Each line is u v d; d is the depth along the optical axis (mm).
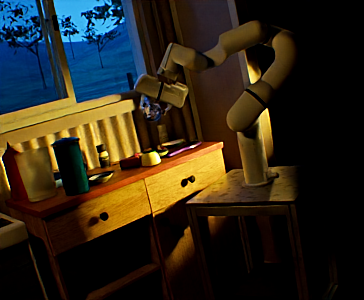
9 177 1806
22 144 1955
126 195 1825
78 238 1690
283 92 3051
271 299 1725
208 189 1831
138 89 1746
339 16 3507
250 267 2116
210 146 2102
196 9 2298
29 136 1954
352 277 2192
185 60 1682
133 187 1846
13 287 1563
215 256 2143
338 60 3493
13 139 1907
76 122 2099
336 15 3480
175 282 1990
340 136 3514
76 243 1684
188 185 2031
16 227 1552
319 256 2494
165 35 2445
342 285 2142
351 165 3628
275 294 1740
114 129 2250
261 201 1557
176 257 1992
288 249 2372
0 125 1923
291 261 2391
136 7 2344
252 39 1603
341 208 3102
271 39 1686
